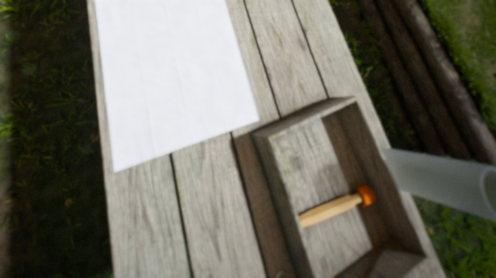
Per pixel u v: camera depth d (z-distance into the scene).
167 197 0.490
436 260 0.559
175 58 0.590
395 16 1.483
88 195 1.036
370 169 0.559
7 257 0.920
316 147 0.581
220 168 0.529
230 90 0.592
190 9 0.644
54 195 1.012
